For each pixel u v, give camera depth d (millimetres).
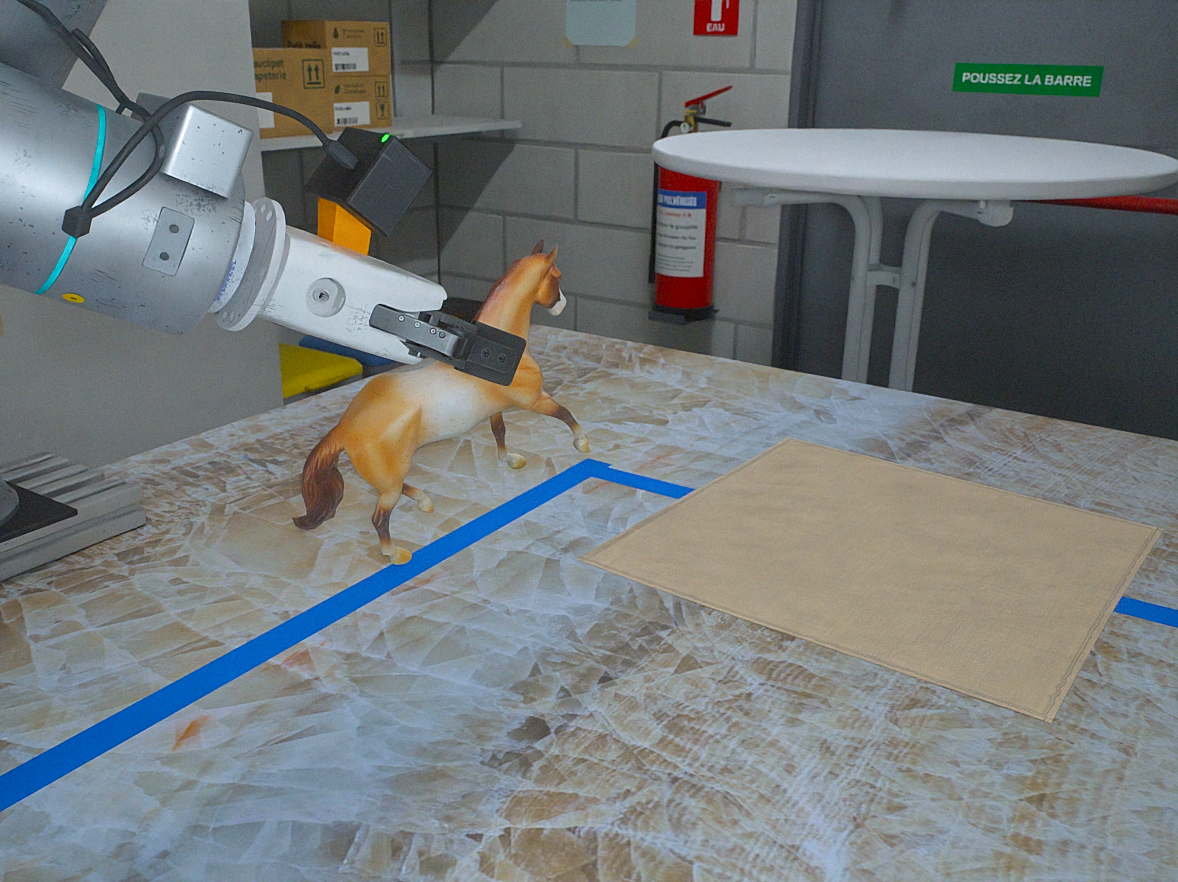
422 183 603
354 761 694
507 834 633
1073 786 680
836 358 2711
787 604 893
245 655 811
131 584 913
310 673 789
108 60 1773
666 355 1592
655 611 881
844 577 939
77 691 764
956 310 2508
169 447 1214
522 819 645
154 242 520
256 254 583
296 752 702
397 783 675
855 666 807
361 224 611
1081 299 2349
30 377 1775
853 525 1039
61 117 495
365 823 640
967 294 2484
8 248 492
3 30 504
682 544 996
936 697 770
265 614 868
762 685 782
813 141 1959
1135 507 1091
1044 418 1346
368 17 2856
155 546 981
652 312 2675
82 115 505
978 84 2345
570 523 1038
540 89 2900
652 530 1024
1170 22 2117
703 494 1105
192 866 605
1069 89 2249
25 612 867
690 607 888
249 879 596
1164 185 1585
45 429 1815
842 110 2529
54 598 889
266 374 2178
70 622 853
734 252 2708
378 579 926
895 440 1265
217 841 624
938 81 2390
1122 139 2220
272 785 671
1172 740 726
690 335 2848
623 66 2741
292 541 994
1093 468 1189
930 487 1131
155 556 962
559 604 890
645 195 2806
